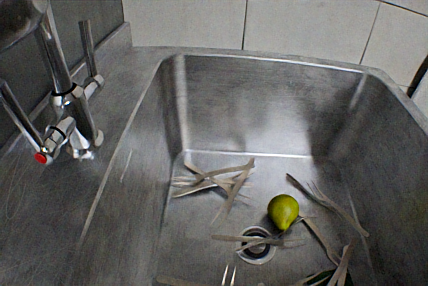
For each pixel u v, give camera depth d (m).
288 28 0.480
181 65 0.507
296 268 0.431
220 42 0.514
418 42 0.453
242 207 0.541
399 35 0.451
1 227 0.173
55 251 0.180
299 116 0.579
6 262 0.162
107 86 0.387
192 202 0.547
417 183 0.341
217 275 0.423
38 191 0.225
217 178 0.602
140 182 0.366
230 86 0.537
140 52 0.493
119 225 0.280
